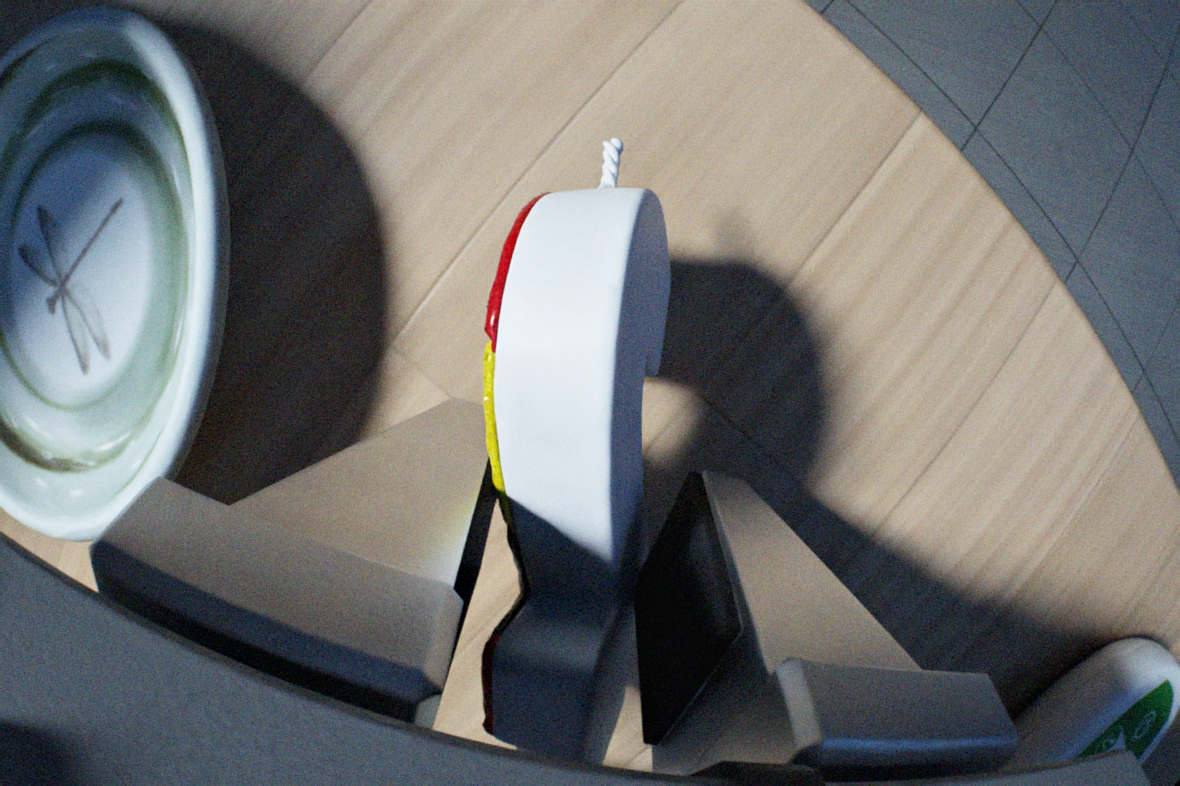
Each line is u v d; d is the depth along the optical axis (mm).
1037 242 915
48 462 90
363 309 98
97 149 85
